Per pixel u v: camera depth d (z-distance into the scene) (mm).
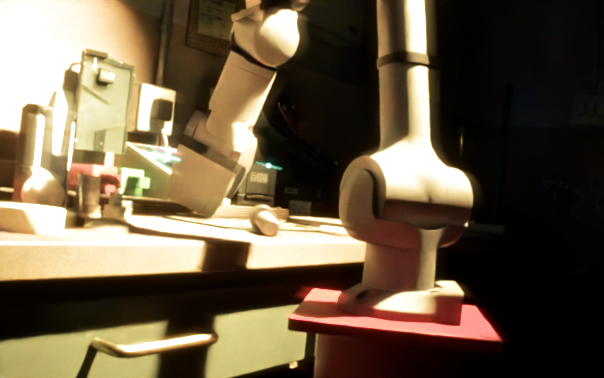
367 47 1914
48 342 478
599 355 2128
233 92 841
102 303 518
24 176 771
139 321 552
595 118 2144
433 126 2063
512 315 1419
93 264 486
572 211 2211
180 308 591
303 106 1680
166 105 1208
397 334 522
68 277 469
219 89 852
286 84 1615
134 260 519
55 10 1074
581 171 2201
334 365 564
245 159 881
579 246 2192
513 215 2330
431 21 2110
